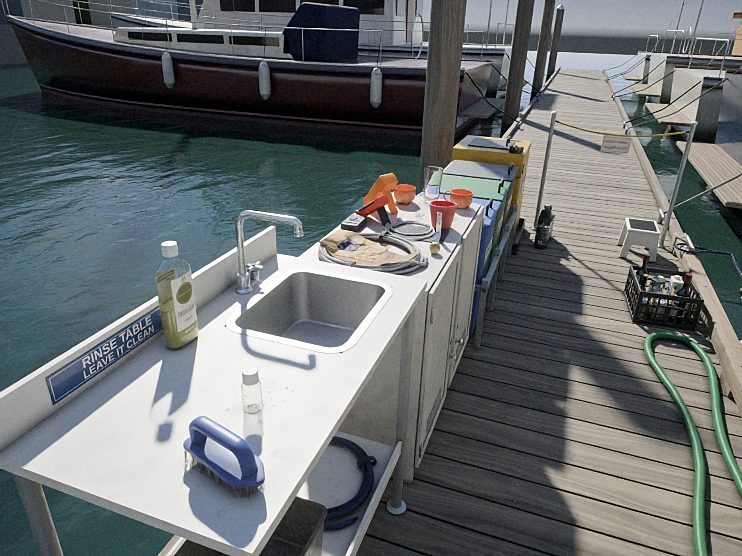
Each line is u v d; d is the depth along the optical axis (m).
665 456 2.157
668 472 2.078
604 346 2.899
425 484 1.990
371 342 1.225
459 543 1.767
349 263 1.736
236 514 0.788
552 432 2.268
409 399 1.837
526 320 3.135
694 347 2.869
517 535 1.800
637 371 2.694
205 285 1.352
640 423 2.335
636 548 1.768
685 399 2.497
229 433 0.822
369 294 1.515
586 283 3.619
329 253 1.900
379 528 1.811
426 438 2.028
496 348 2.855
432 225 2.169
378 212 2.168
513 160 3.816
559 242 4.304
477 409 2.391
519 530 1.819
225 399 1.026
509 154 3.809
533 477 2.036
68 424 0.951
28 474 0.859
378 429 1.940
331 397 1.040
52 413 0.975
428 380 1.839
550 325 3.089
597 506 1.920
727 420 2.369
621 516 1.883
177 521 0.774
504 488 1.984
